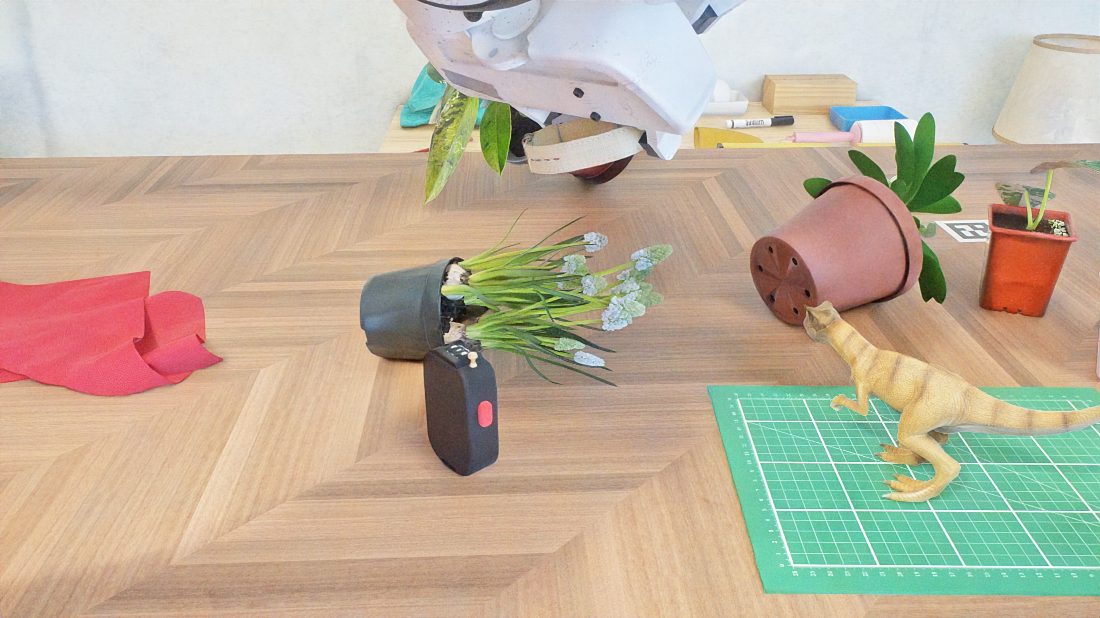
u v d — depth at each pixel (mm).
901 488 582
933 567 524
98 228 1007
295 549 541
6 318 800
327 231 999
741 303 839
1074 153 1261
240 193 1111
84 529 557
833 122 1708
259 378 718
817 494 583
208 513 571
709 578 520
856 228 759
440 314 682
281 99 1851
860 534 549
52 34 1777
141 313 786
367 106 1864
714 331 789
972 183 1145
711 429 654
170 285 874
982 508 571
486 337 694
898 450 618
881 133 1537
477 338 690
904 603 502
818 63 1859
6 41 1779
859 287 764
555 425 659
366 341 719
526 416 670
